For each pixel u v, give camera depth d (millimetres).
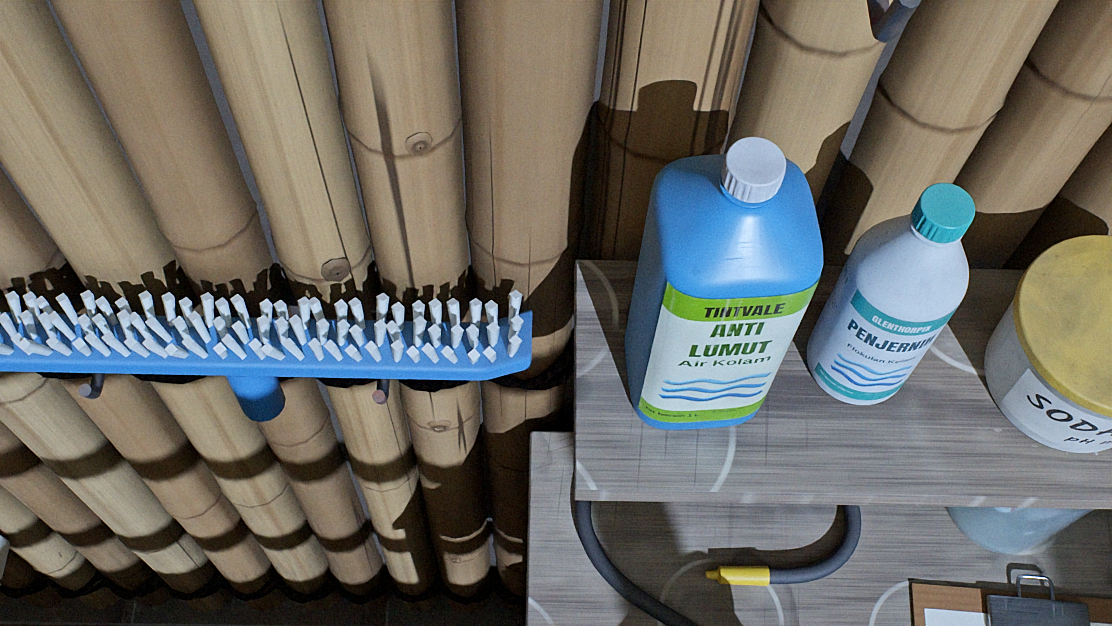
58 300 870
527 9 625
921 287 669
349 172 818
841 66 666
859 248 697
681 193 625
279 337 884
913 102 712
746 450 779
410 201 796
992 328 830
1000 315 835
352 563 1593
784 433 786
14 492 1347
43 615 1845
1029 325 731
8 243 865
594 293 832
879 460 779
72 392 1087
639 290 710
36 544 1535
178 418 1159
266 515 1413
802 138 728
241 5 631
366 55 666
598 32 690
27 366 881
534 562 1052
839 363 759
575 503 1070
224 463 1249
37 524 1508
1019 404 771
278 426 1154
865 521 1081
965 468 779
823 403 797
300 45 678
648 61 672
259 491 1341
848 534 1060
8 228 855
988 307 838
